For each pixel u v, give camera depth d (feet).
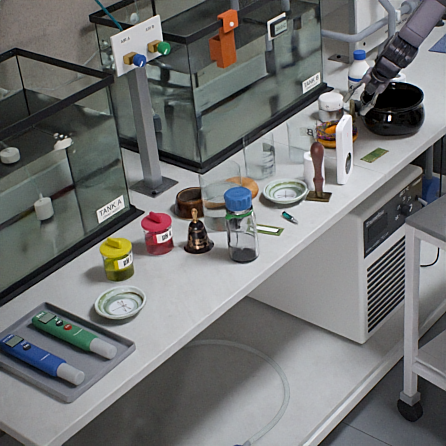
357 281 7.821
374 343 8.240
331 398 7.710
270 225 6.413
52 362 5.264
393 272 8.205
